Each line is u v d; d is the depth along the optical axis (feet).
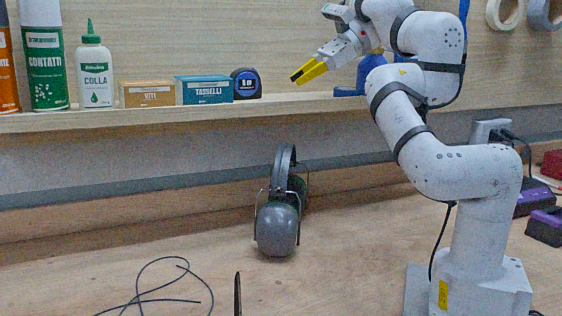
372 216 3.729
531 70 4.667
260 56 3.425
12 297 2.580
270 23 3.380
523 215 3.859
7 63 2.540
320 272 2.921
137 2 2.969
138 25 3.013
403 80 2.513
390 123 2.382
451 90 2.638
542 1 4.213
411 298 2.607
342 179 4.154
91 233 3.297
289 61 3.535
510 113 4.897
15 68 2.617
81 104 2.721
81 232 3.306
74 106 2.897
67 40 2.871
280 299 2.641
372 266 3.012
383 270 2.972
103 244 3.157
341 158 4.154
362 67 3.557
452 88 2.636
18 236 3.148
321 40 3.594
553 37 4.652
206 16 3.175
